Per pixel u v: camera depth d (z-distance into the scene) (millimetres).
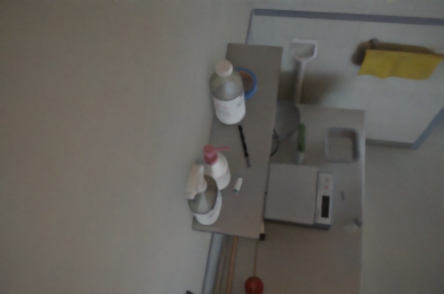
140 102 582
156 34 617
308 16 1770
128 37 515
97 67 442
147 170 644
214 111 1172
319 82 2223
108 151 493
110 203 516
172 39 699
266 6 1764
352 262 1633
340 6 1695
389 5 1647
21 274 348
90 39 421
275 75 1199
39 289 378
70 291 437
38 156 354
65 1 368
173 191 816
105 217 506
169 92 716
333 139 1875
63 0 365
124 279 596
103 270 518
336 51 1962
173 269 889
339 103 2385
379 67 1900
